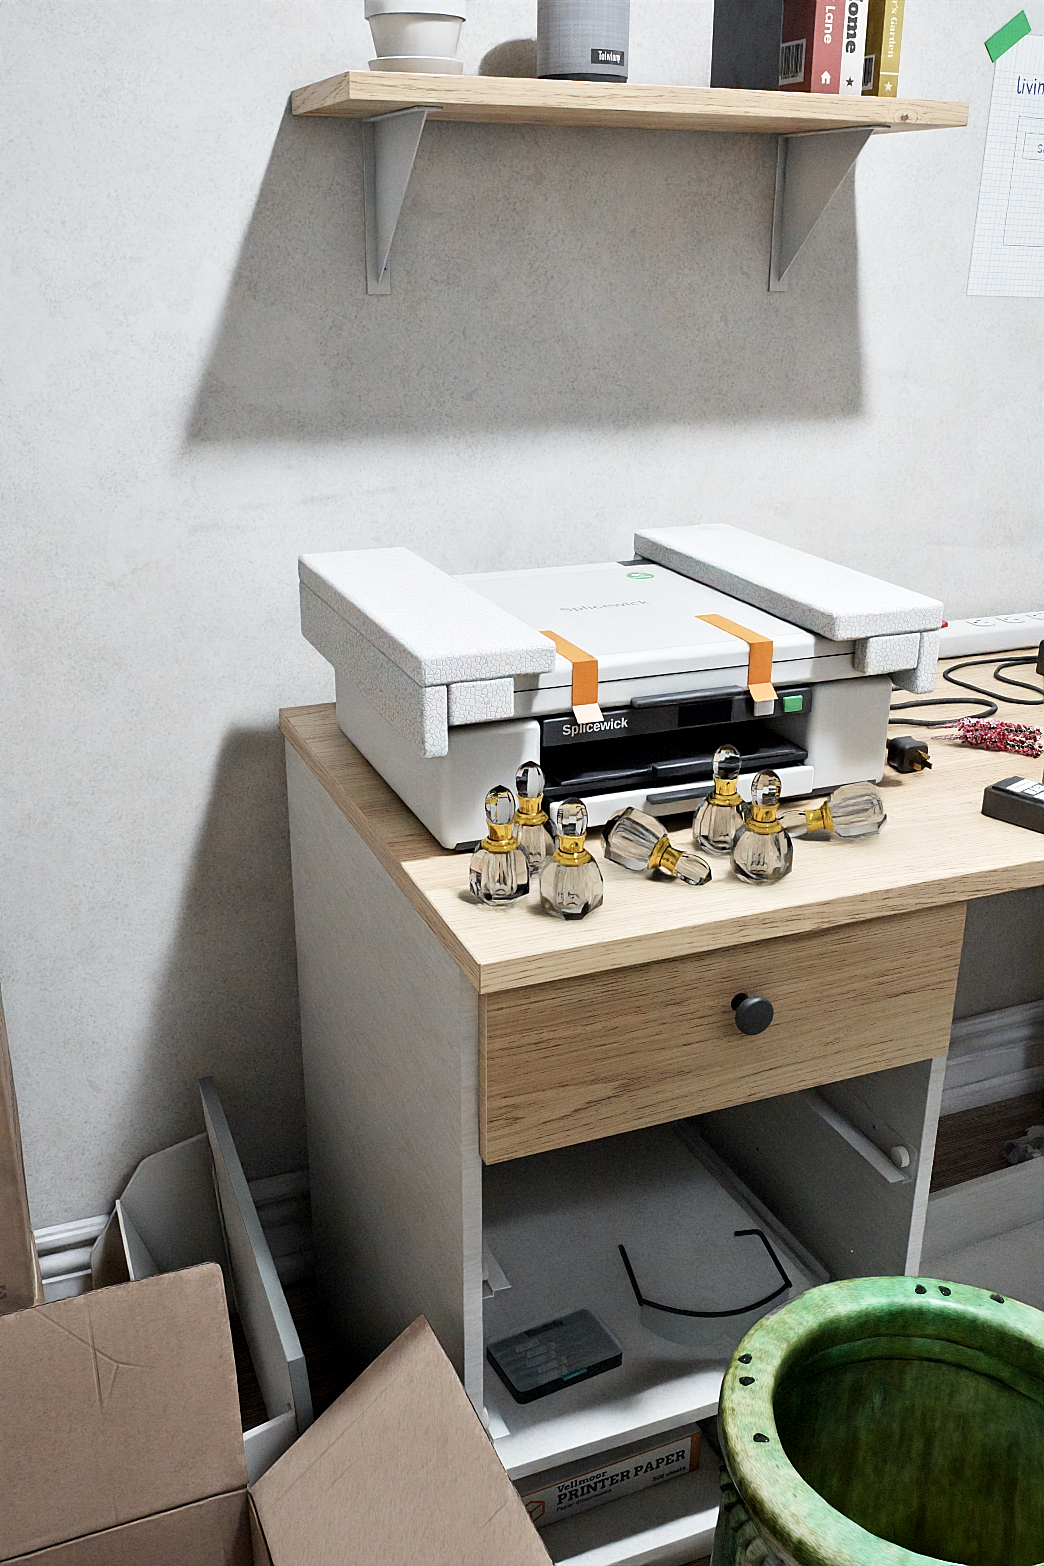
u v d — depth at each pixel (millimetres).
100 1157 1627
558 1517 1337
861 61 1362
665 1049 1096
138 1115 1628
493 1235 1488
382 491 1492
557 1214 1521
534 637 1096
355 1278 1509
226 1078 1655
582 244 1484
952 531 1786
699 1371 1311
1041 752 1365
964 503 1779
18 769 1445
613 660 1141
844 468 1696
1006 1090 2133
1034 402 1768
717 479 1636
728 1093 1136
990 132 1619
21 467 1351
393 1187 1295
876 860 1141
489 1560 957
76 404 1351
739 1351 986
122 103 1280
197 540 1437
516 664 1079
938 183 1617
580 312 1508
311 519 1474
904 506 1746
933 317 1673
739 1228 1501
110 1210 1655
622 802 1168
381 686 1154
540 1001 1036
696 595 1337
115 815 1500
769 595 1268
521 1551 946
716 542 1439
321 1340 1663
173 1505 1118
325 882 1393
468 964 999
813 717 1234
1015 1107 2119
